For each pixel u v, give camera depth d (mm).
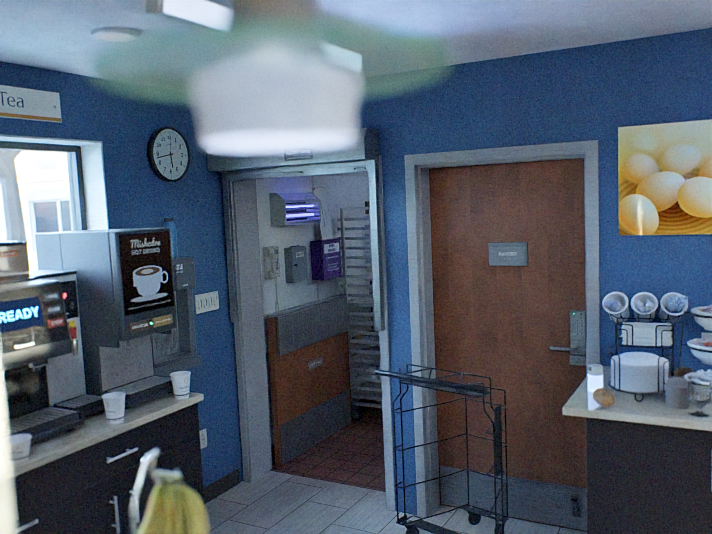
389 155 3723
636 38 3073
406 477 3890
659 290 3142
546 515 3676
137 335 2912
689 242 3061
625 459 2613
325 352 5148
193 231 4052
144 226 3714
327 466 4665
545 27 2797
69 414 2615
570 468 3587
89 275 2902
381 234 3785
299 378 4842
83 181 3542
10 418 2593
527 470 3701
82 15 2344
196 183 4070
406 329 3788
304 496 4201
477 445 3826
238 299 4310
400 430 3875
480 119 3458
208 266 4171
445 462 3933
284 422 4684
